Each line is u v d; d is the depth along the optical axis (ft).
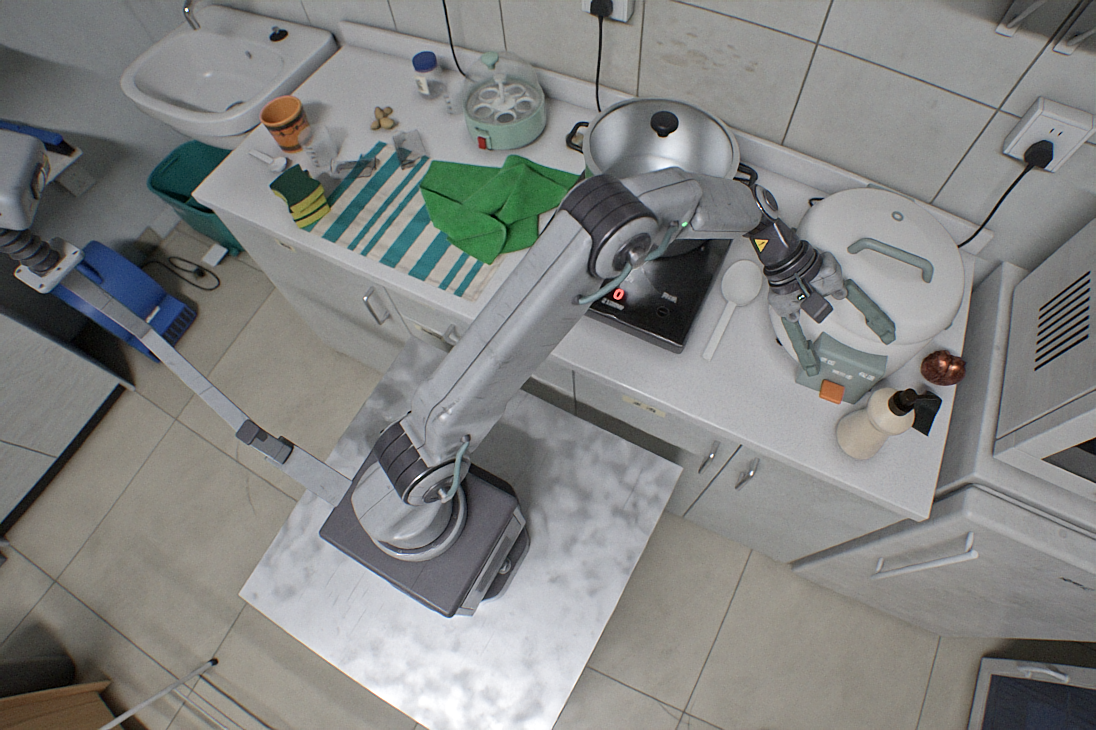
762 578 4.860
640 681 4.502
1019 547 2.389
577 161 3.541
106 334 6.072
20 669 4.039
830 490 2.903
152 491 5.230
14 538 5.004
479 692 2.526
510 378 1.646
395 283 3.153
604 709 4.405
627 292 2.876
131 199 6.089
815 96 2.961
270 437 2.161
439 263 3.203
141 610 4.714
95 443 5.460
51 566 4.883
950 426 2.916
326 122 3.784
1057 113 2.288
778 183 3.454
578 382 3.249
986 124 2.593
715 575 4.886
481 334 1.543
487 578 2.362
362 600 2.716
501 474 3.009
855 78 2.752
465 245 3.239
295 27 4.259
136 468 5.338
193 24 3.784
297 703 4.399
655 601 4.799
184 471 5.328
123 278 5.362
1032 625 3.188
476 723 2.462
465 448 1.731
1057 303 2.361
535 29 3.437
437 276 3.164
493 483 2.838
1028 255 3.071
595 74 3.554
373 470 2.015
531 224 3.271
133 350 5.968
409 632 2.650
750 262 3.112
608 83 3.573
